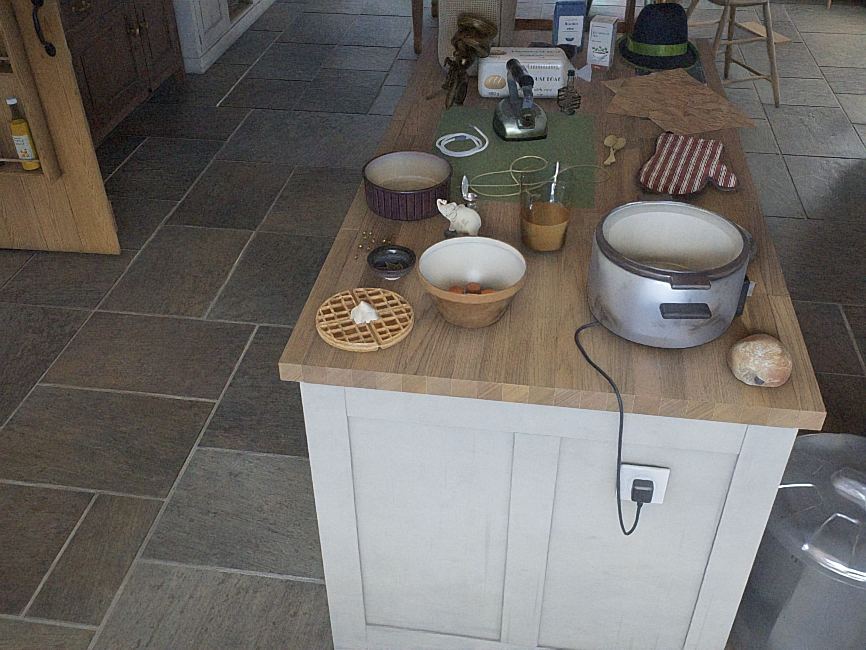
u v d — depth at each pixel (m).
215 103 4.726
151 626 2.110
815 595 1.732
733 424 1.427
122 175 4.042
